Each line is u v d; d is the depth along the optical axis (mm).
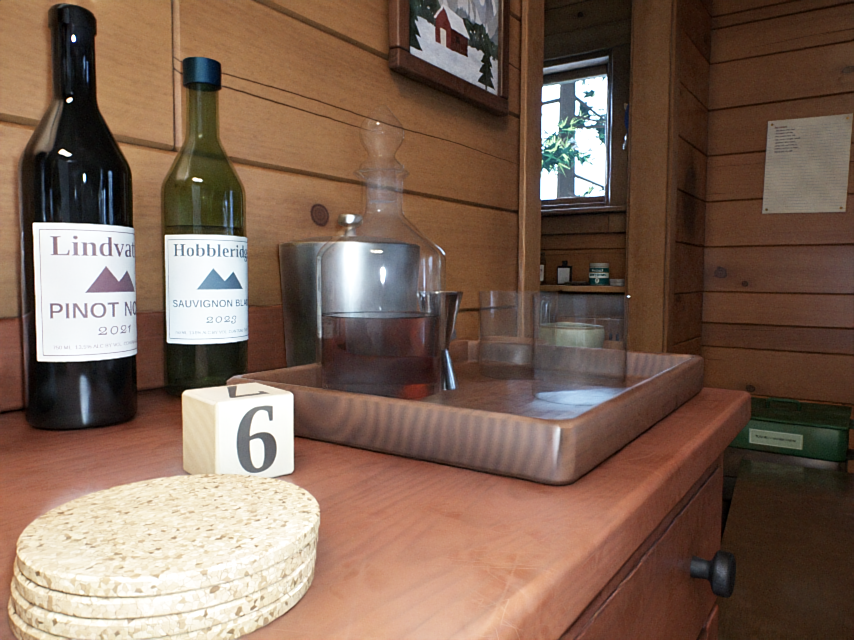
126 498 254
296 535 219
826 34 2455
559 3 3034
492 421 360
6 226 537
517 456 353
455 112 1096
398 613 215
